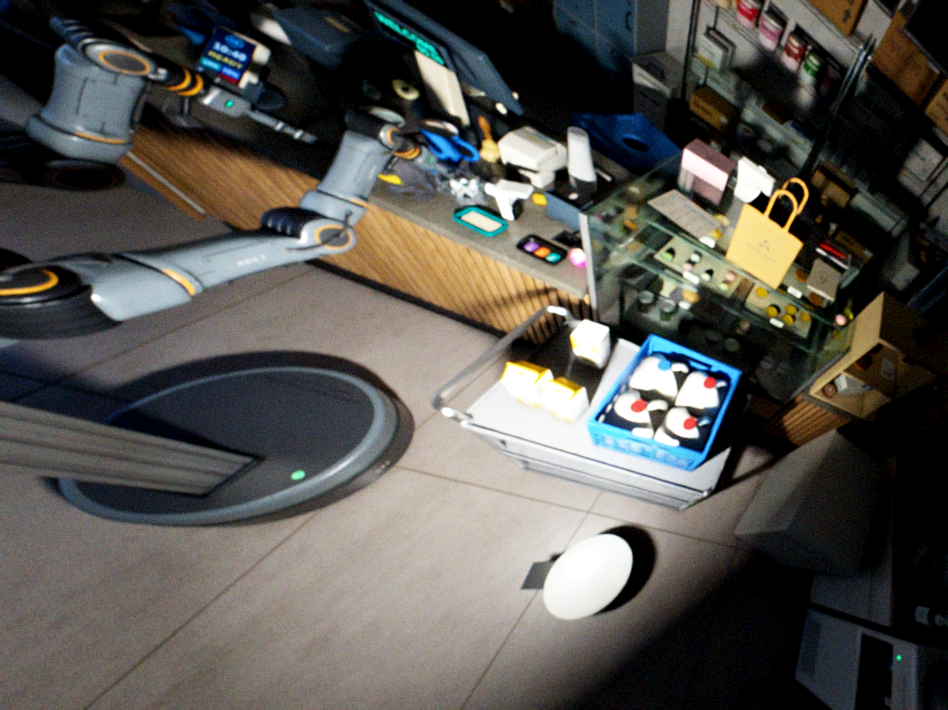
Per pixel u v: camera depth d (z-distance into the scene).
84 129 0.617
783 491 1.523
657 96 2.515
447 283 1.310
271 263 0.667
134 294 0.527
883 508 1.558
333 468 1.028
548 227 1.190
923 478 1.639
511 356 1.623
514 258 1.072
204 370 1.122
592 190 1.359
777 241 1.024
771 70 2.693
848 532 1.285
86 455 0.676
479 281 1.259
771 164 3.020
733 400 1.319
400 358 1.402
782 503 1.412
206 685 0.883
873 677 1.286
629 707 1.275
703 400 1.032
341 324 1.355
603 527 1.496
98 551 0.891
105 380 1.016
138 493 0.843
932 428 1.549
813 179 2.971
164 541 0.946
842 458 1.447
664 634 1.432
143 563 0.915
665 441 0.924
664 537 1.604
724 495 1.853
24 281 0.460
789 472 1.668
